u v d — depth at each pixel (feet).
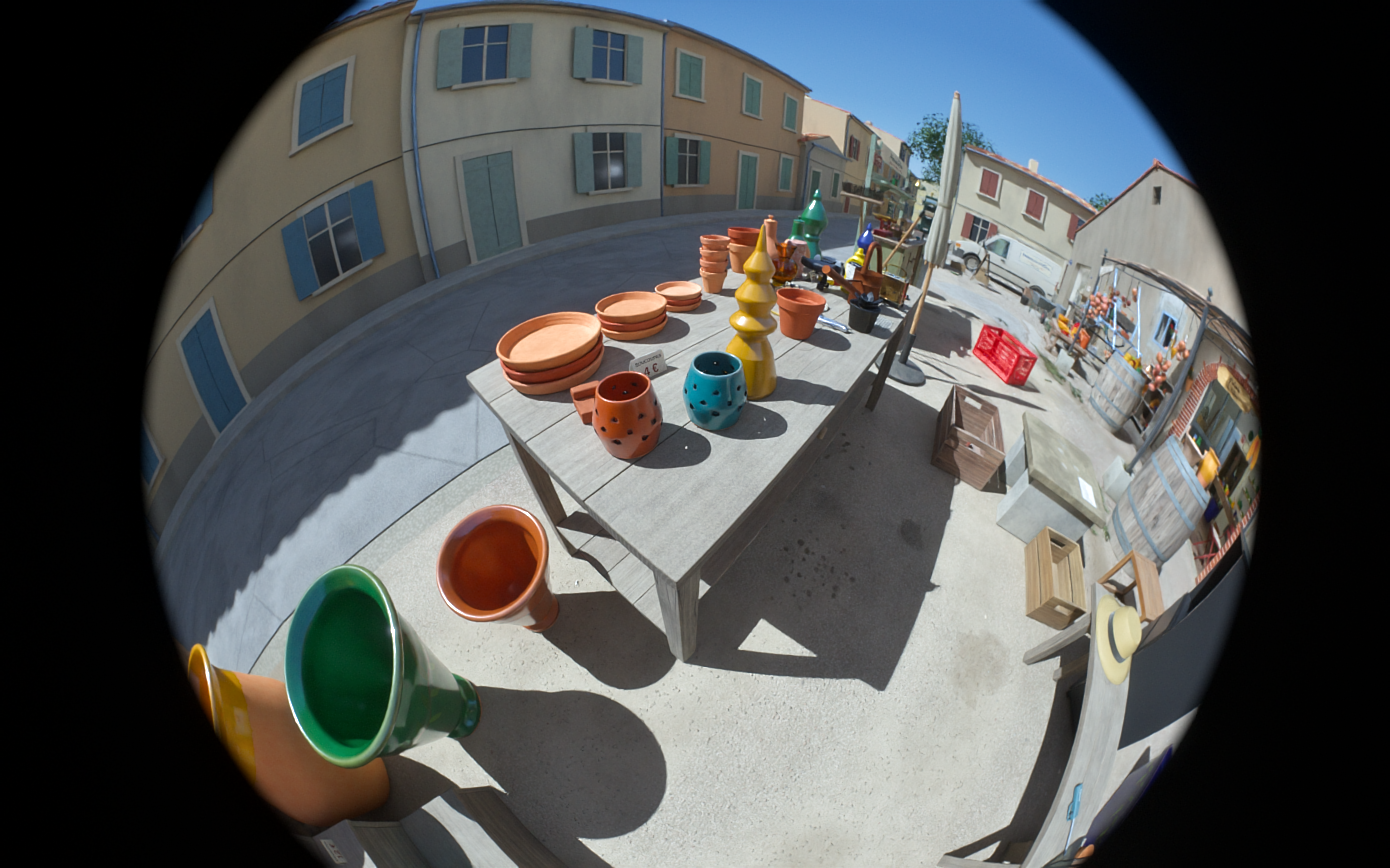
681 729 2.692
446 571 2.465
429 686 1.643
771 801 2.098
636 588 3.109
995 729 2.142
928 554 4.132
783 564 4.114
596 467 1.665
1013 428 6.420
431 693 1.653
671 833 1.835
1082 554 3.681
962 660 2.950
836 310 3.376
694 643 2.992
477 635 3.159
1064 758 1.270
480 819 1.274
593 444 1.781
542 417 1.934
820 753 2.446
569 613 3.536
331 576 1.598
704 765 2.412
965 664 2.902
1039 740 1.734
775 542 4.345
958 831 1.267
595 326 2.277
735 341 1.980
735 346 1.977
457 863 0.737
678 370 2.320
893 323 3.296
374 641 1.939
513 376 1.990
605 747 2.484
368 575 1.685
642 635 3.424
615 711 2.783
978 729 2.227
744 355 1.952
